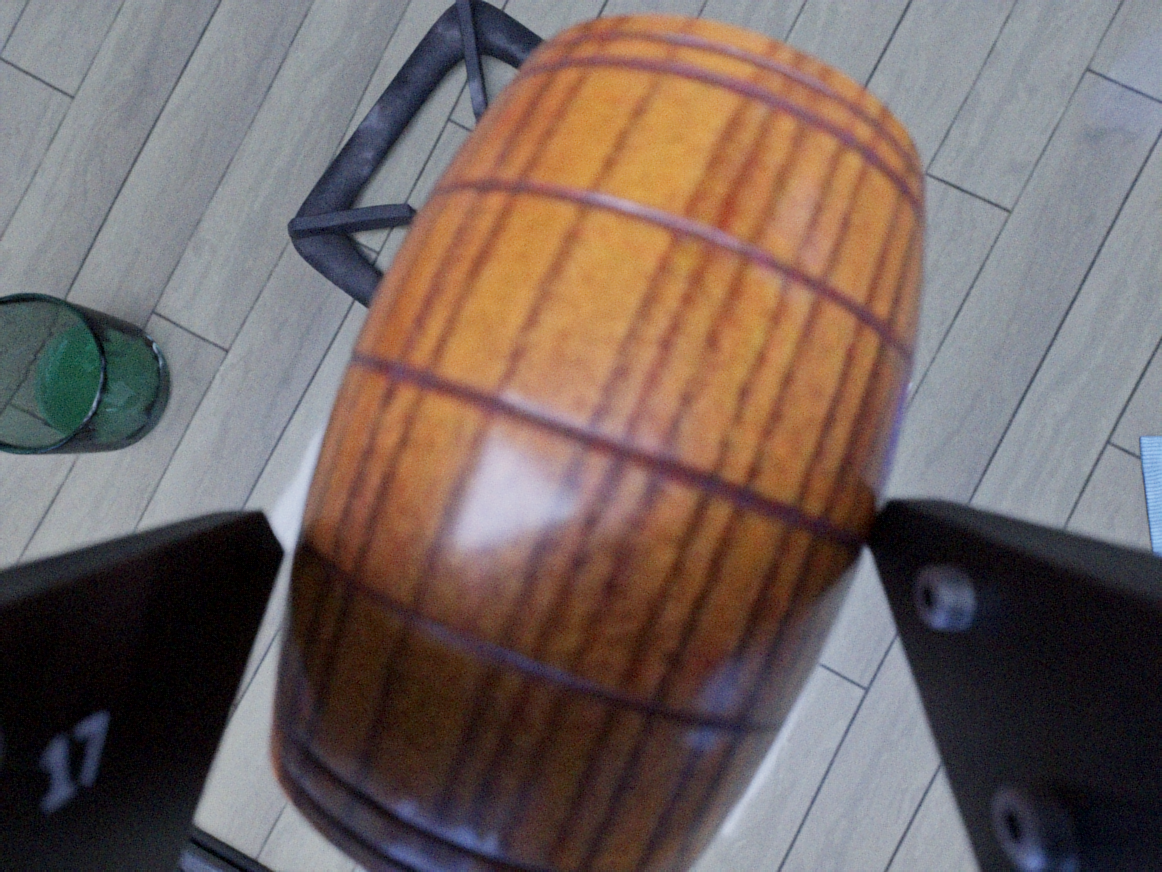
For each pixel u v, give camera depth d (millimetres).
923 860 403
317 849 421
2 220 444
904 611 87
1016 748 64
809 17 422
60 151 444
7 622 54
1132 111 411
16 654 55
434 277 84
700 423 74
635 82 82
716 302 75
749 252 76
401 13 436
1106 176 410
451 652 75
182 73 442
